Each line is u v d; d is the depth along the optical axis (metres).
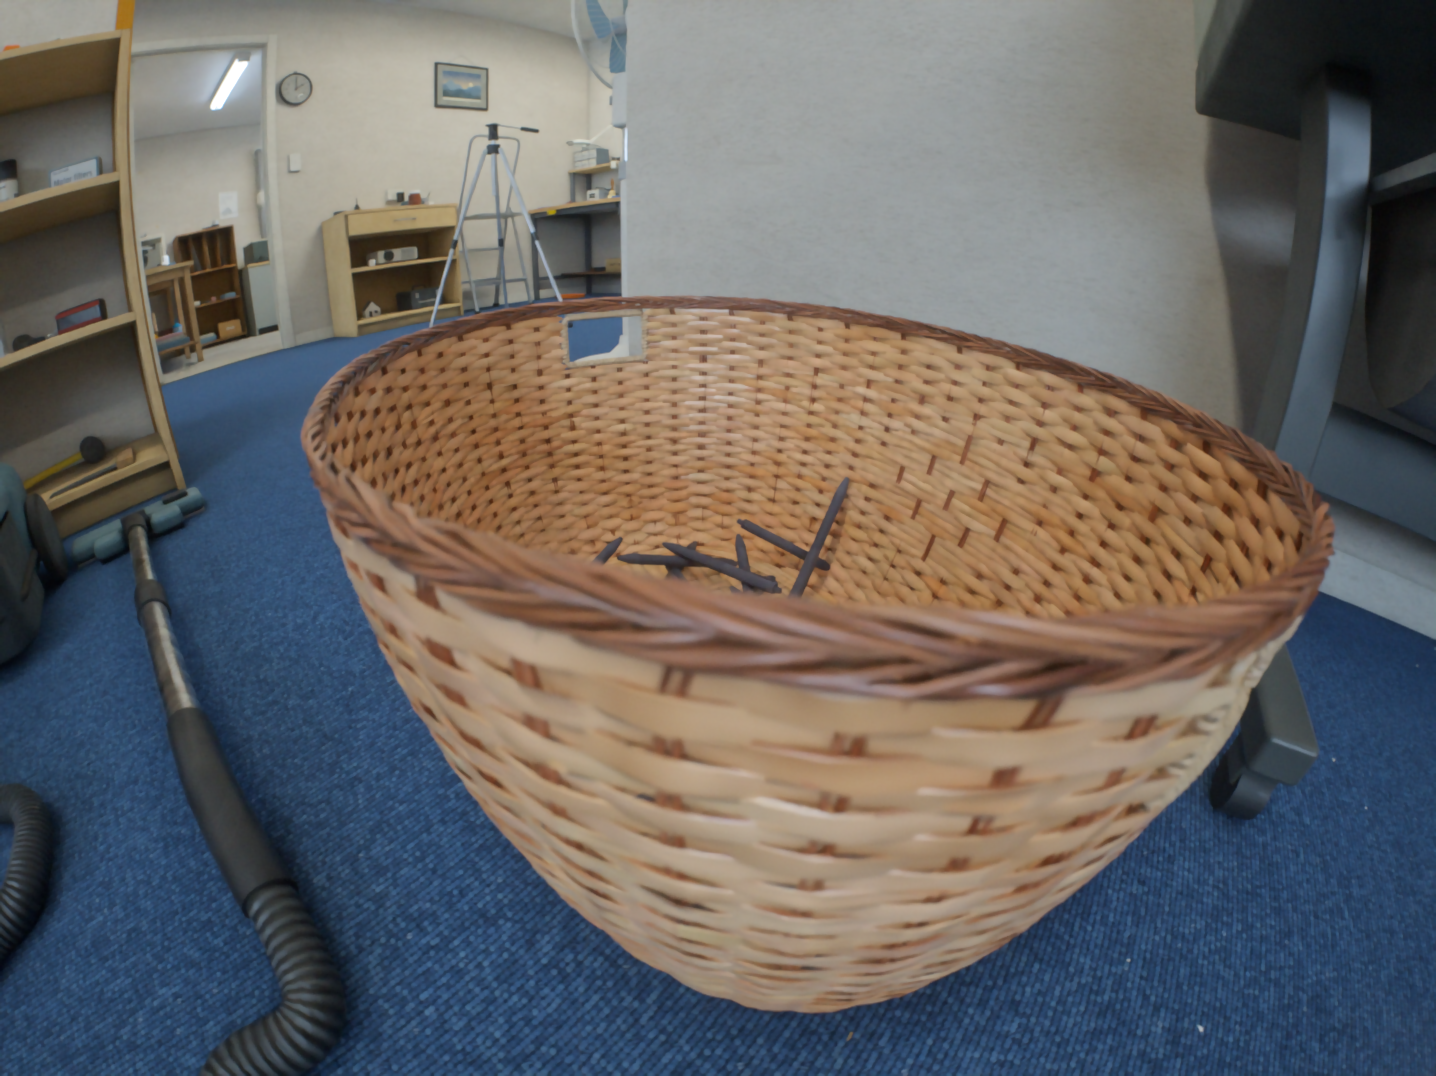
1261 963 0.205
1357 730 0.352
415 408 0.416
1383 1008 0.132
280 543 0.686
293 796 0.343
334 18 2.165
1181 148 0.510
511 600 0.097
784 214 0.926
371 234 2.840
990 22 0.573
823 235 0.905
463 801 0.361
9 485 0.449
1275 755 0.261
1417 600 0.469
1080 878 0.129
